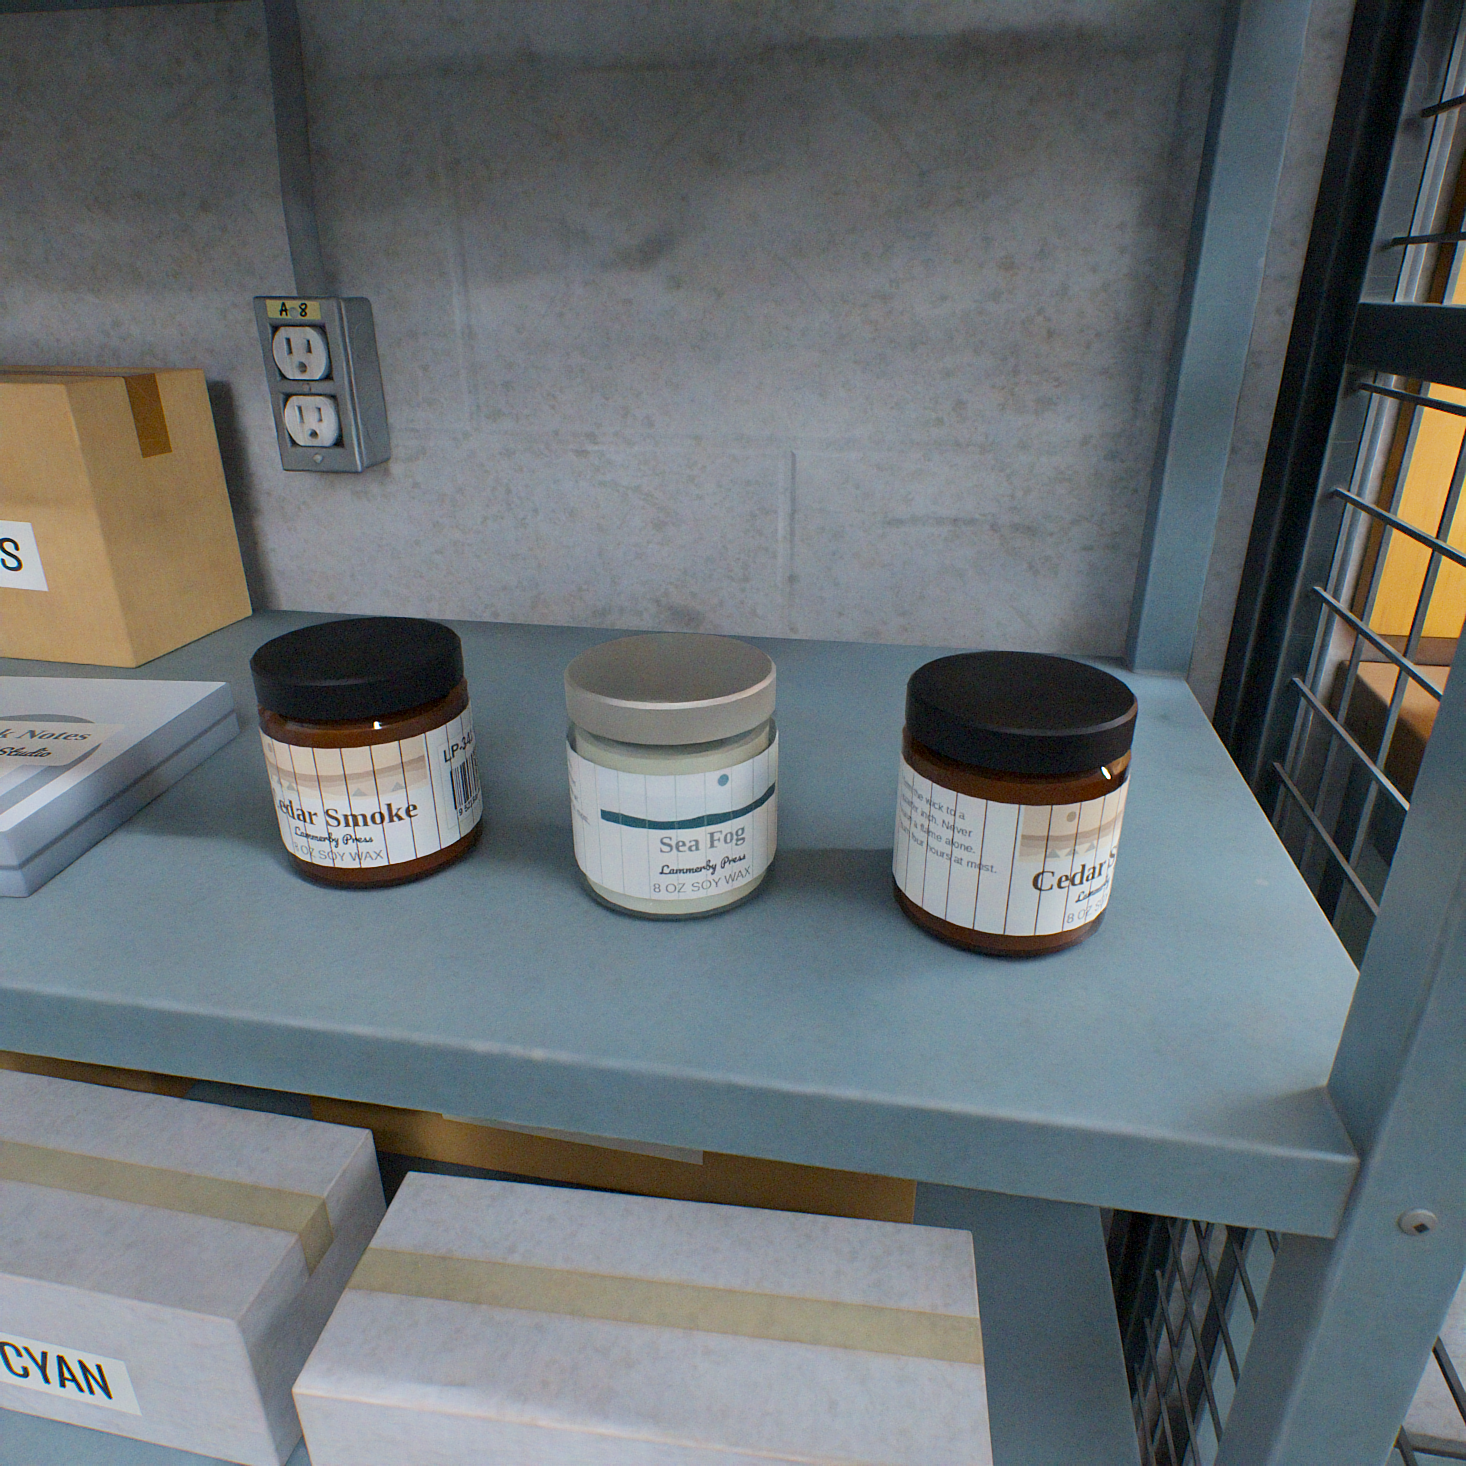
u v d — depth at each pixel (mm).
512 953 349
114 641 599
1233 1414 344
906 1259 537
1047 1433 573
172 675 595
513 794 457
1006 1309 642
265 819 436
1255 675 590
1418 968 244
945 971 339
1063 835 323
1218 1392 785
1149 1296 756
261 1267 534
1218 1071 296
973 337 586
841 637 672
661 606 686
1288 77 472
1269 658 571
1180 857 406
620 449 649
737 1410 466
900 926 363
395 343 648
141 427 593
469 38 572
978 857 330
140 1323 522
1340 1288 280
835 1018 318
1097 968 341
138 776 441
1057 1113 281
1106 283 563
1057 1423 578
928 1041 308
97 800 416
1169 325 566
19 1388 573
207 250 646
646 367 626
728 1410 466
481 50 573
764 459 635
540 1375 481
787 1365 485
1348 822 612
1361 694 583
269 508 709
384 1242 548
